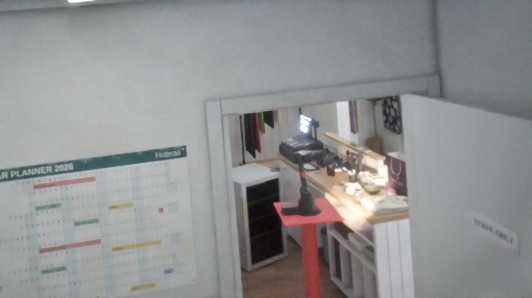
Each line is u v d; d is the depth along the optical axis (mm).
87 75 2099
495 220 1935
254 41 2241
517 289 1858
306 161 5077
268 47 2254
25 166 2053
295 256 5070
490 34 2086
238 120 7901
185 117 2184
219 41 2209
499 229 1916
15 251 2050
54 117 2075
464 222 2105
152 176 2156
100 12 2106
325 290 4425
